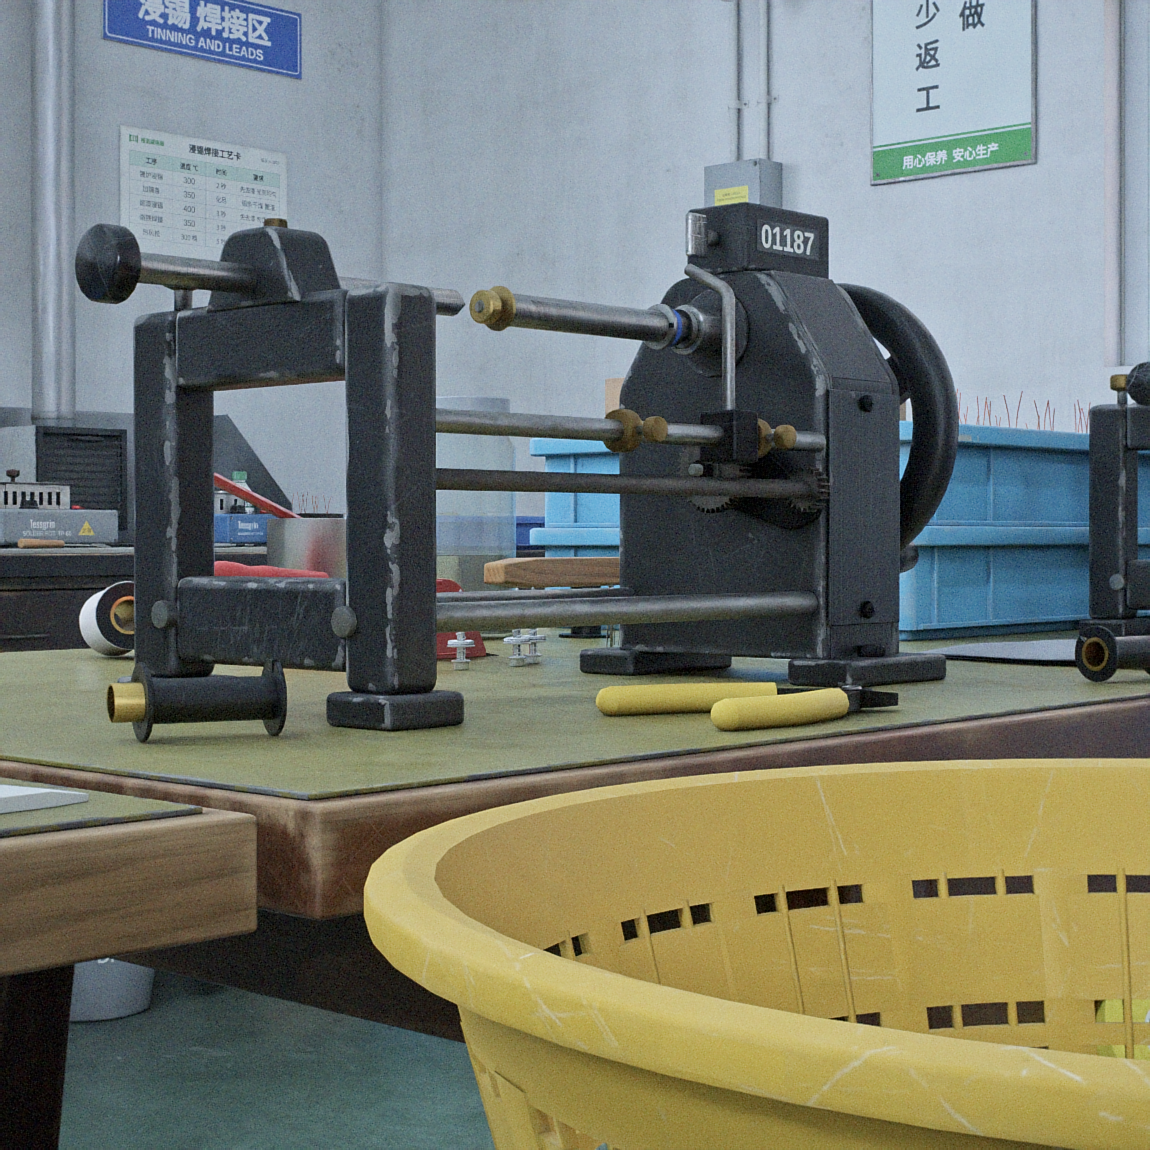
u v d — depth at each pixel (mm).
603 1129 360
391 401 766
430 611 779
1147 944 642
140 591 872
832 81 3706
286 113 4334
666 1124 343
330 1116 2846
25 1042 1232
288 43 4330
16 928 494
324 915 565
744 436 933
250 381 825
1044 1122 278
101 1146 2703
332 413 4435
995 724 822
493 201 4296
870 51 3639
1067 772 656
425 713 772
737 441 930
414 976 382
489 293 911
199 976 1115
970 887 878
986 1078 282
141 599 872
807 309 1021
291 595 806
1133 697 930
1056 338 3405
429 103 4425
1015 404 3459
